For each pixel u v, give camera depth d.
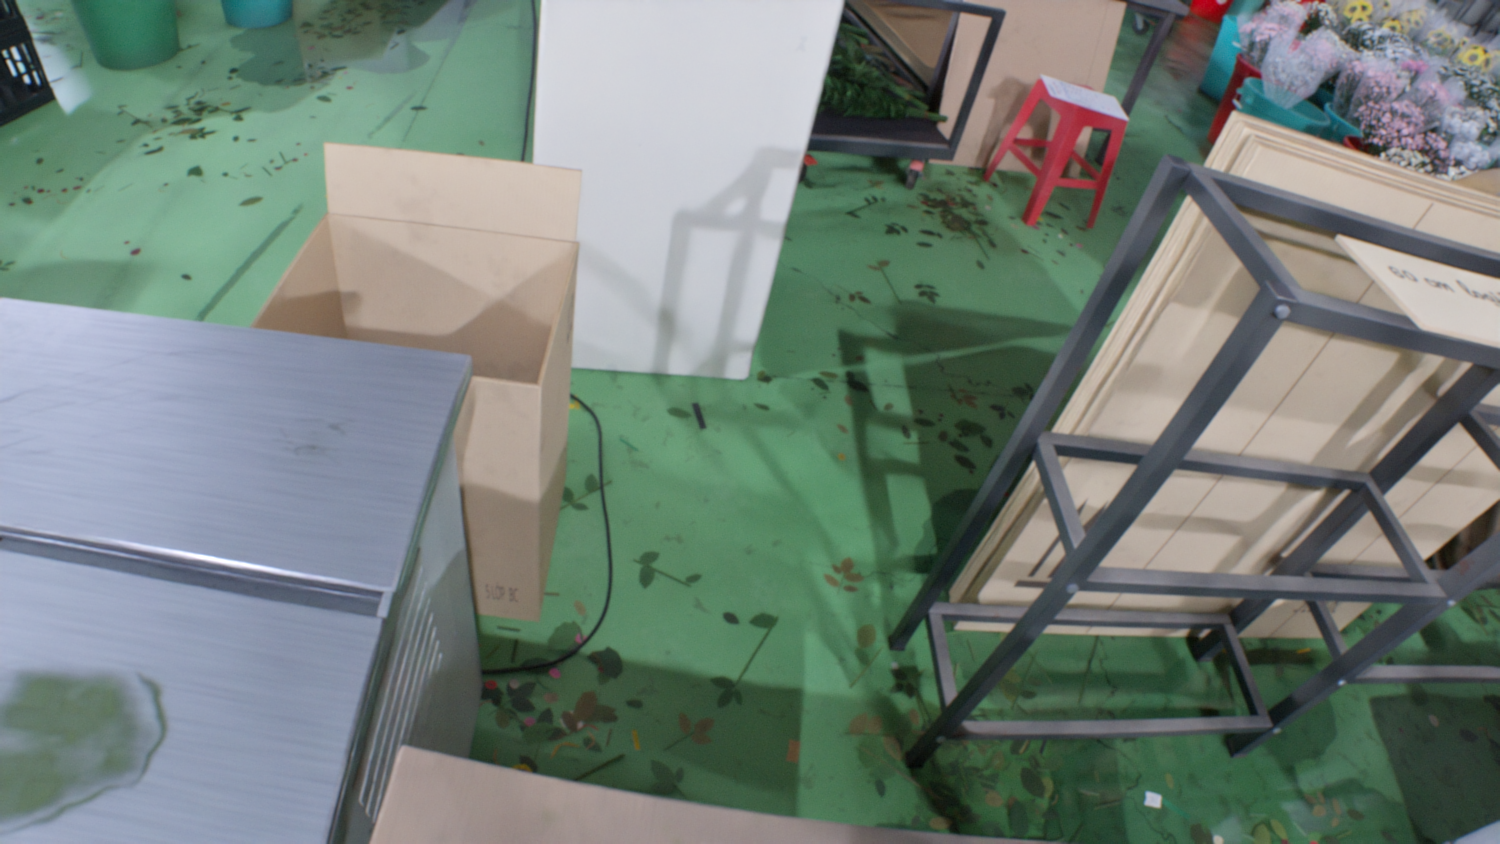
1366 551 1.482
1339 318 0.678
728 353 1.930
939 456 1.946
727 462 1.815
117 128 2.373
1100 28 2.881
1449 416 1.104
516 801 0.529
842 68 3.044
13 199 2.032
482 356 1.458
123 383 0.706
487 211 1.250
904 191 2.847
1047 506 1.330
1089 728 1.339
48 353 0.713
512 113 2.775
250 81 2.709
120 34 2.555
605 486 1.710
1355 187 0.888
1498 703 1.694
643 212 1.637
